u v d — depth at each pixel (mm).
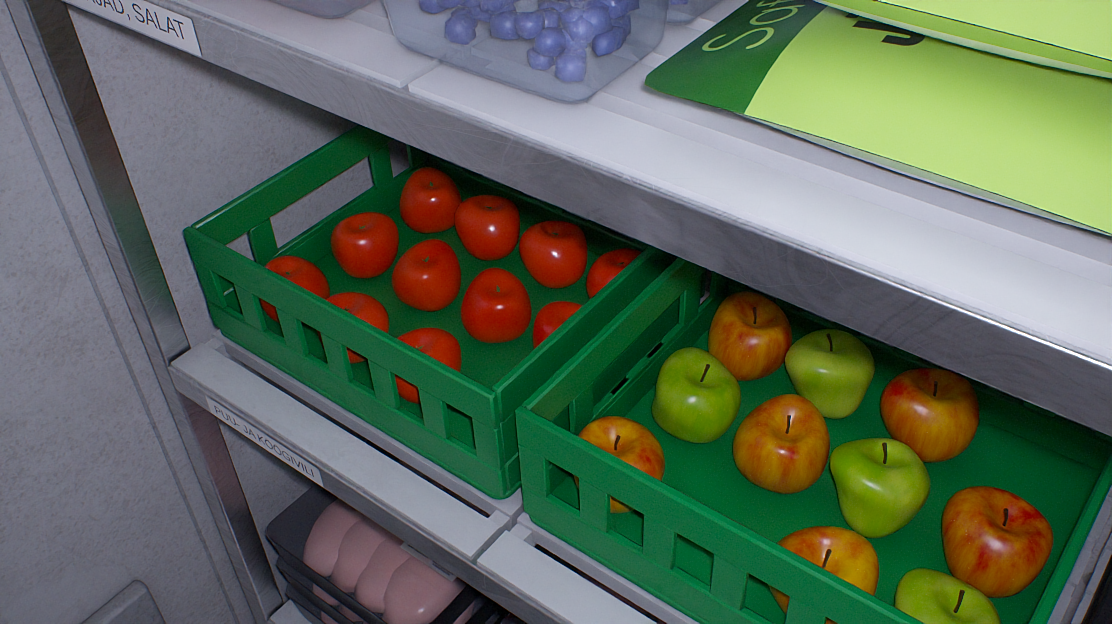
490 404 739
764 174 453
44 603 1034
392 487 843
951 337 398
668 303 850
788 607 653
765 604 730
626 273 834
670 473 821
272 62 581
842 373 819
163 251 986
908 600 661
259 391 931
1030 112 386
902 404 793
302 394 938
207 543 1195
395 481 847
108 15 666
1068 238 412
